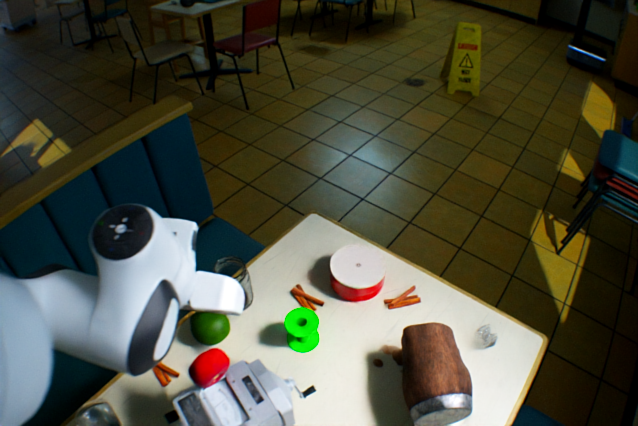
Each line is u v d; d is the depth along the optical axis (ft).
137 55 9.803
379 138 9.140
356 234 3.549
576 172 8.393
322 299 3.060
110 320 1.189
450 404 2.055
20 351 0.559
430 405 2.087
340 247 3.438
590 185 5.722
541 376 4.970
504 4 17.678
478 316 2.921
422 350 2.322
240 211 7.399
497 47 14.277
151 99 10.886
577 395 4.695
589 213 5.800
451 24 16.171
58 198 3.315
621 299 5.814
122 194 3.899
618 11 15.484
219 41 10.081
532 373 2.552
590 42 16.687
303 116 9.862
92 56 14.338
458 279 6.256
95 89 11.762
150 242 1.235
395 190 7.815
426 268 6.428
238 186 7.917
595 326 5.478
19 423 0.569
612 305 5.736
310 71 11.890
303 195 7.710
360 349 2.753
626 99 11.816
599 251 6.617
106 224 1.231
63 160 3.439
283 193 7.756
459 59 10.398
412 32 14.964
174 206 4.542
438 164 8.445
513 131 9.557
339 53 13.015
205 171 8.287
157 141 4.010
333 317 2.944
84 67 13.463
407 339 2.445
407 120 9.756
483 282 6.201
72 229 3.544
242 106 10.307
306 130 9.384
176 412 2.019
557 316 5.667
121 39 15.628
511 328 2.830
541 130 9.677
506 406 2.392
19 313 0.594
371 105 10.291
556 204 7.560
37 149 9.278
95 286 1.279
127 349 1.190
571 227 6.122
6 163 8.895
